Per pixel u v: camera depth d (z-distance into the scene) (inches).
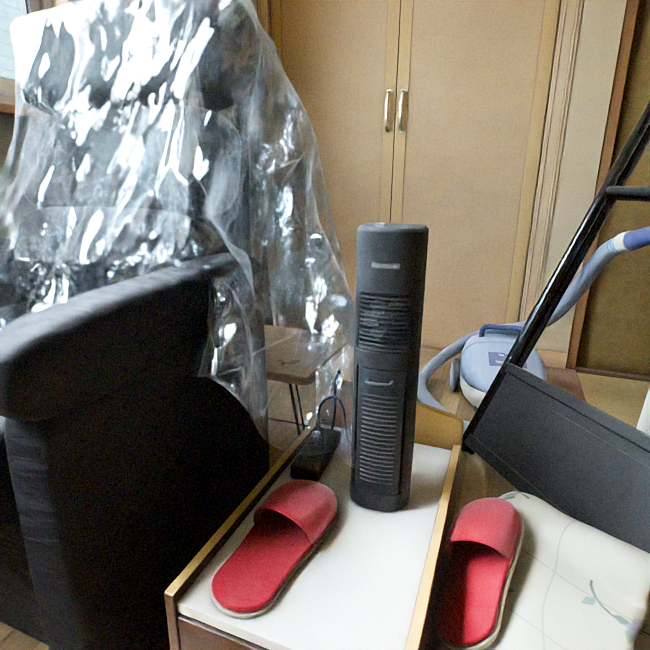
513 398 44.14
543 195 65.96
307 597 20.78
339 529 24.90
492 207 69.76
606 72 59.84
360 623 19.56
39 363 17.06
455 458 30.54
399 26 68.16
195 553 27.98
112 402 20.51
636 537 31.03
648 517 30.87
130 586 22.91
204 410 27.17
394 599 20.71
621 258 66.12
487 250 71.62
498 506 25.83
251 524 25.22
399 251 21.92
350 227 78.84
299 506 23.46
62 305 19.59
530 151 65.85
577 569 24.31
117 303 20.28
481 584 22.97
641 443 32.75
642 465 32.36
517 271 70.66
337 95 73.91
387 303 22.77
